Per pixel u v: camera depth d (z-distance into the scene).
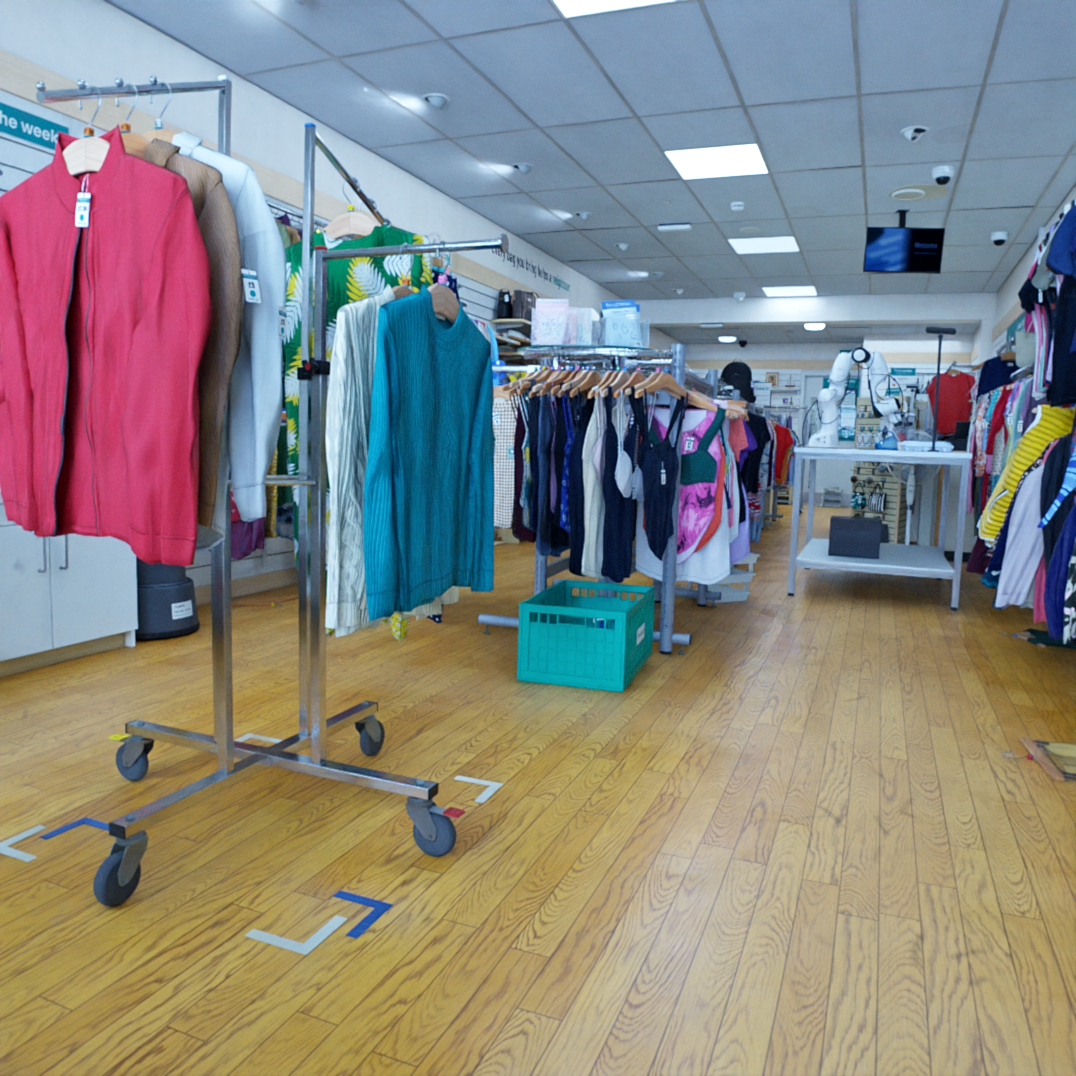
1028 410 4.357
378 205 5.592
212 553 1.935
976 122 4.575
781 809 2.070
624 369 3.305
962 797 2.156
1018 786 2.232
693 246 7.852
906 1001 1.332
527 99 4.552
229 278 1.367
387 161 5.652
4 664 2.938
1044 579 3.312
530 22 3.683
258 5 3.559
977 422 5.529
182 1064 1.147
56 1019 1.220
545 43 3.883
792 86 4.247
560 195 6.355
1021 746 2.546
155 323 1.333
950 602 5.039
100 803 1.969
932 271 6.327
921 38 3.663
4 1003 1.247
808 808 2.078
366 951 1.439
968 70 3.947
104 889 1.500
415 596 1.625
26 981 1.303
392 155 5.543
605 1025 1.269
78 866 1.674
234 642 3.569
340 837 1.857
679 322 10.755
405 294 1.696
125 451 1.379
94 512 1.473
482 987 1.353
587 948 1.470
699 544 3.693
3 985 1.289
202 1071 1.136
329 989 1.332
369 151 5.449
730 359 14.021
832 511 12.374
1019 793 2.185
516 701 2.889
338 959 1.413
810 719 2.776
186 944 1.432
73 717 2.556
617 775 2.264
